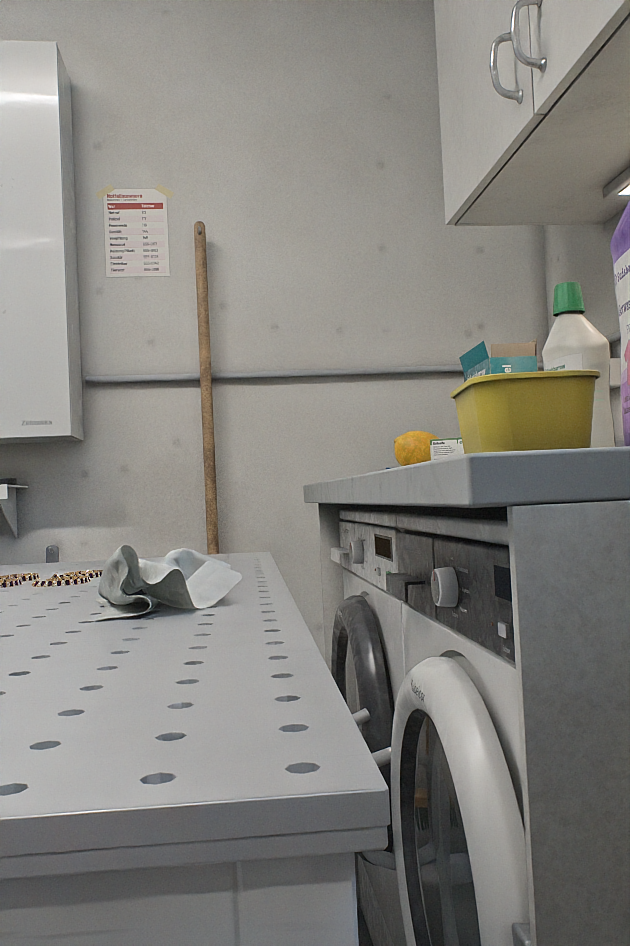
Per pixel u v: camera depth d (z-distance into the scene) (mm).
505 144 1356
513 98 1277
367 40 2059
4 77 1804
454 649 911
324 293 2023
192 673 467
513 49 1185
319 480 2005
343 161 2041
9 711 399
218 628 627
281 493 1994
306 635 577
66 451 1948
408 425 2031
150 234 1986
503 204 1610
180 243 1994
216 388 1989
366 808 270
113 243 1976
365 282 2035
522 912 664
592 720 576
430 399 2039
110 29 1997
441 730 792
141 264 1981
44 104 1810
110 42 1996
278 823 268
